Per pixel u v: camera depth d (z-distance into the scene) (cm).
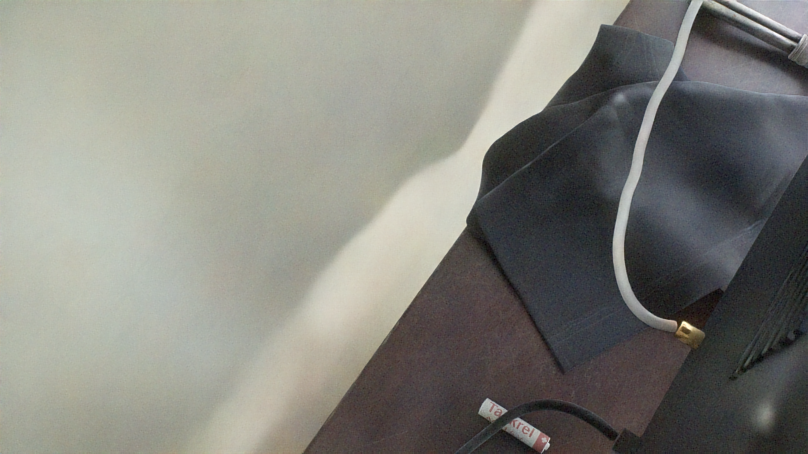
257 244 43.6
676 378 45.0
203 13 29.2
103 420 39.8
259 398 58.2
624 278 44.9
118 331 36.3
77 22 24.5
